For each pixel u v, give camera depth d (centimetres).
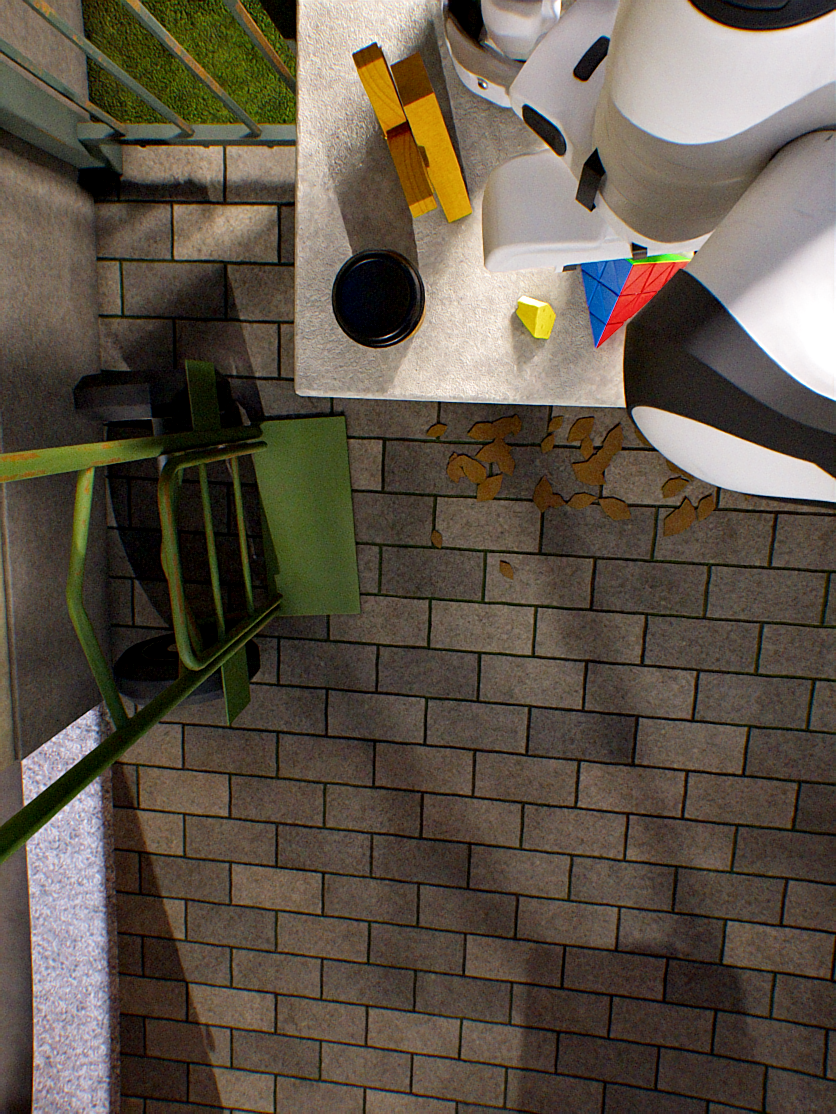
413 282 55.7
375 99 49.6
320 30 63.4
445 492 151.5
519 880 164.6
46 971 183.9
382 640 158.7
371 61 47.1
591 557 150.3
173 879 175.1
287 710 164.1
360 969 173.3
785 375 27.3
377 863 168.0
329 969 174.3
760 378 27.6
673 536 147.6
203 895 174.9
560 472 148.0
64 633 148.1
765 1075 165.6
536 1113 174.3
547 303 65.0
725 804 156.0
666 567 148.9
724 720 152.9
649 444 145.0
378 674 160.1
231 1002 179.1
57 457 85.3
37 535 137.9
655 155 32.5
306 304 67.5
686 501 146.0
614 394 65.6
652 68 28.4
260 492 155.6
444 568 154.3
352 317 56.7
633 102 30.7
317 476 153.5
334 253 66.4
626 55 29.6
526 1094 173.8
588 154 39.0
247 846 171.2
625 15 28.9
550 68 40.1
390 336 56.4
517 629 154.7
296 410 152.2
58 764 173.4
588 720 156.3
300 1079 180.5
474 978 170.2
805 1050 163.4
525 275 64.8
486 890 166.0
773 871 157.3
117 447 98.2
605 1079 170.6
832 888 156.4
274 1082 181.6
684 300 30.0
